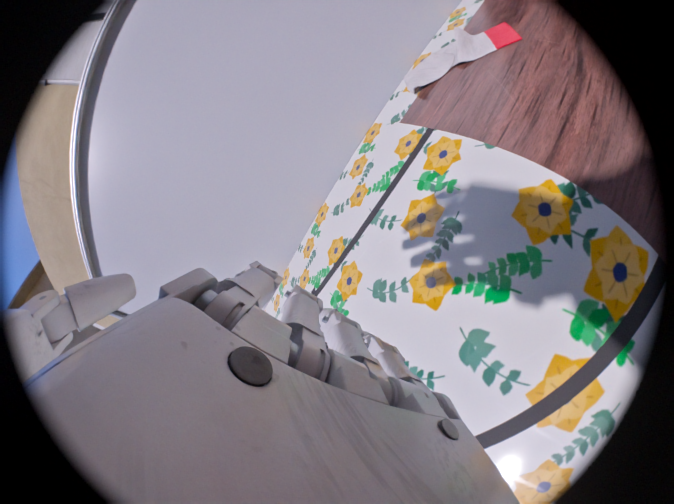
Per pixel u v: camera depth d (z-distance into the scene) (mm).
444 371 116
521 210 97
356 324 84
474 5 112
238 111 265
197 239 390
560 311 61
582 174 53
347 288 255
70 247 789
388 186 241
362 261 245
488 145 127
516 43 76
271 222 413
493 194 120
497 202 116
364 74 266
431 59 194
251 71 226
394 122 267
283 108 282
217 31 159
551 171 76
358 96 292
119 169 238
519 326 82
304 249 429
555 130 68
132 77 146
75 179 180
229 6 131
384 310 190
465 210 141
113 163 224
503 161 113
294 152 336
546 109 71
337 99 290
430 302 149
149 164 262
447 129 171
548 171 78
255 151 317
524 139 94
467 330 113
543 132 78
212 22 143
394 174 237
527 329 77
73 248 811
